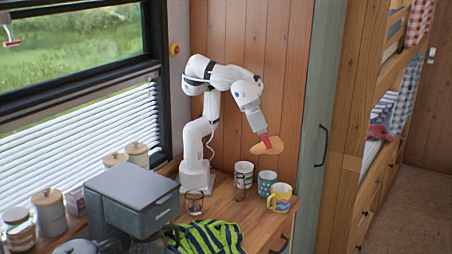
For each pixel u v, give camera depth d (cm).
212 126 171.0
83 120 141.7
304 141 165.3
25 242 116.4
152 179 123.3
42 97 122.6
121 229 117.5
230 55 169.0
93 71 142.7
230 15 162.7
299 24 149.4
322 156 195.2
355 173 200.8
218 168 193.6
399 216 313.8
